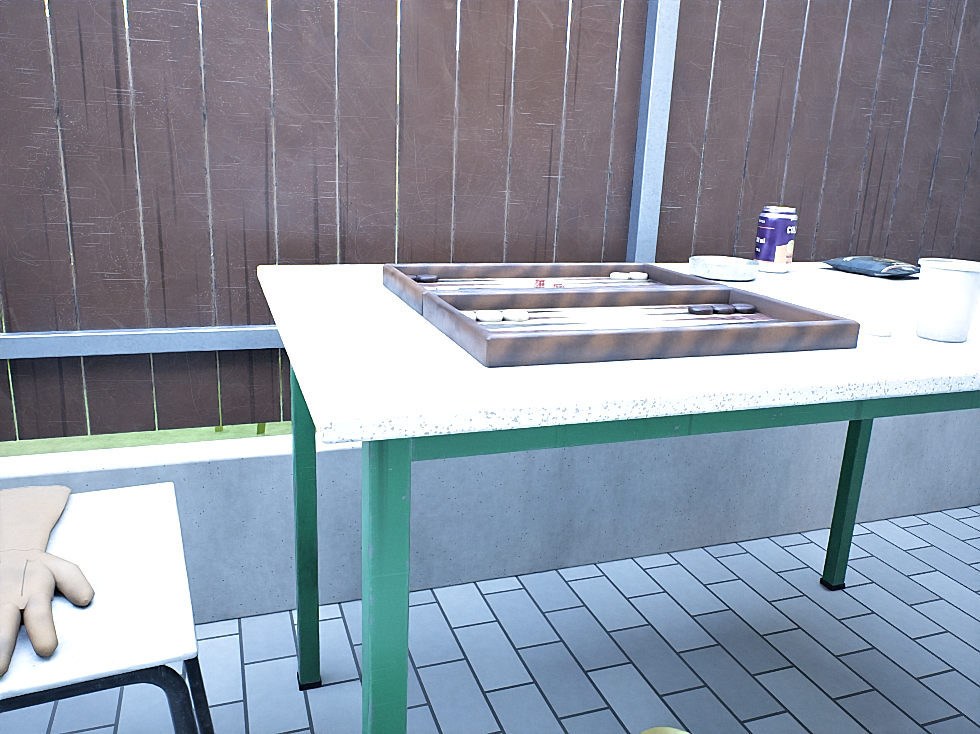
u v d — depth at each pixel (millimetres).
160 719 1276
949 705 1396
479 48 1487
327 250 1488
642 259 1684
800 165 1809
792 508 1998
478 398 602
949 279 859
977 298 866
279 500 1519
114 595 832
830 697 1403
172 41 1310
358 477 1563
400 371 666
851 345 827
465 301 890
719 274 1264
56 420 1403
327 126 1430
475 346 712
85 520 992
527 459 1688
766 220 1380
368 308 924
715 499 1901
